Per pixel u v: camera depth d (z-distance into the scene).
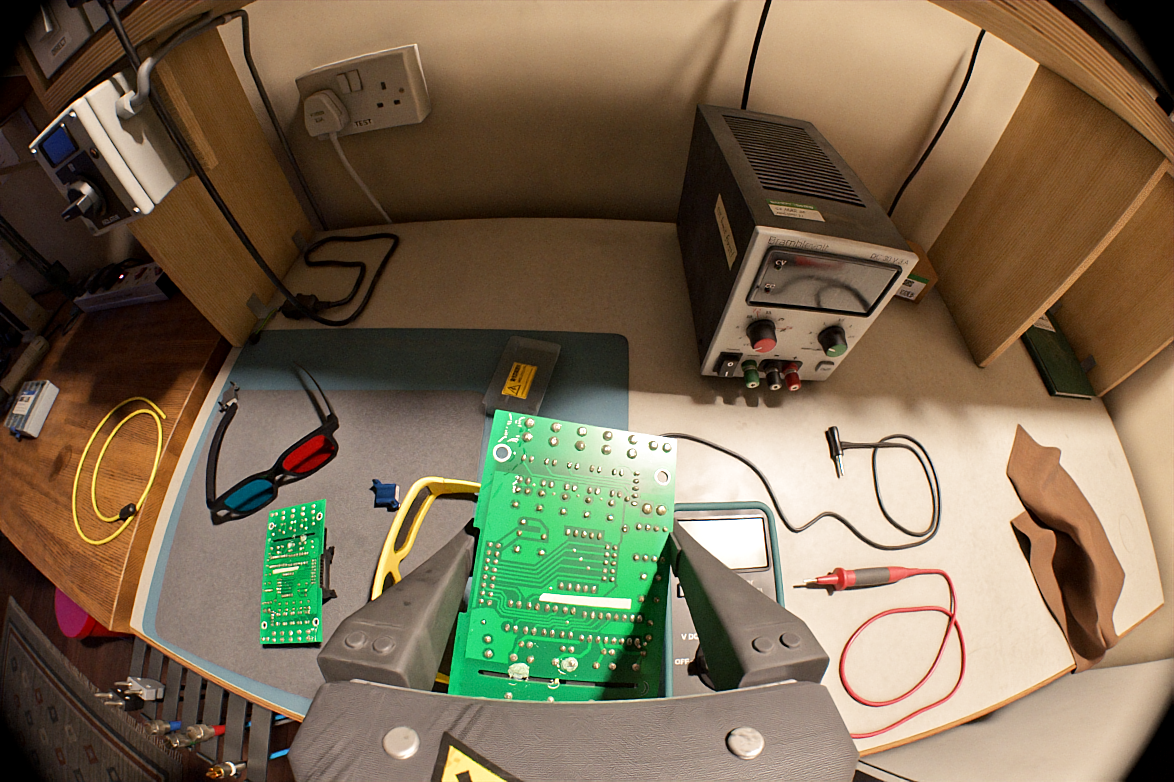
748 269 0.248
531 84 0.376
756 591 0.089
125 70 0.116
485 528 0.119
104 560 0.255
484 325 0.406
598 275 0.442
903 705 0.208
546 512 0.124
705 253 0.345
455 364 0.379
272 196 0.414
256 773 0.183
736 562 0.248
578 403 0.355
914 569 0.259
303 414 0.349
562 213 0.534
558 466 0.130
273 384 0.372
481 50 0.340
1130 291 0.267
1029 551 0.255
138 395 0.372
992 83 0.252
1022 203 0.274
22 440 0.328
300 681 0.226
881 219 0.240
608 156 0.453
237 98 0.307
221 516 0.292
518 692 0.101
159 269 0.443
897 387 0.361
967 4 0.112
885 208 0.450
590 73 0.362
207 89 0.262
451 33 0.321
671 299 0.422
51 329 0.480
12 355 0.454
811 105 0.356
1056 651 0.195
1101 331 0.332
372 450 0.330
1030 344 0.385
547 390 0.362
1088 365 0.361
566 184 0.493
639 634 0.113
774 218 0.231
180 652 0.223
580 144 0.441
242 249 0.382
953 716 0.193
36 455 0.315
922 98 0.306
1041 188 0.242
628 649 0.111
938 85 0.285
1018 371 0.372
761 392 0.360
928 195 0.413
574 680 0.106
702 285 0.357
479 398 0.356
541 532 0.121
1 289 0.342
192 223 0.299
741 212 0.249
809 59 0.310
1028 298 0.288
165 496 0.302
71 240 0.479
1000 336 0.335
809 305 0.269
